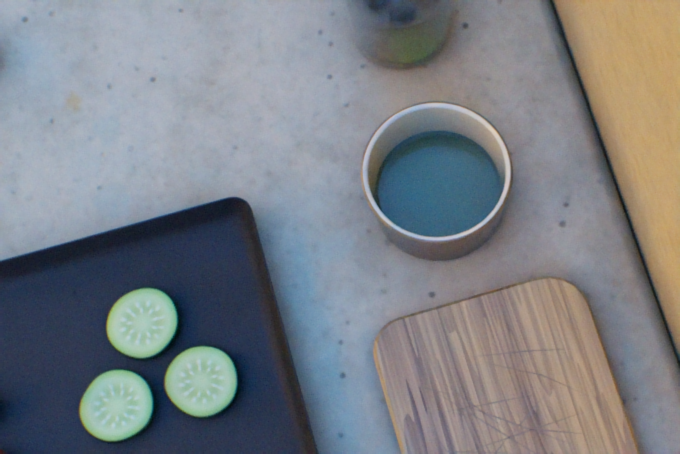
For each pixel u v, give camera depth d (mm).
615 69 628
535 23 721
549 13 725
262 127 703
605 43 633
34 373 663
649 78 568
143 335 661
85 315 671
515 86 711
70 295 674
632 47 582
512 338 654
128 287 676
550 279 662
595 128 711
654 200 627
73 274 677
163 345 660
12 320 670
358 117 705
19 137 700
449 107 657
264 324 670
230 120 704
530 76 713
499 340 653
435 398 645
